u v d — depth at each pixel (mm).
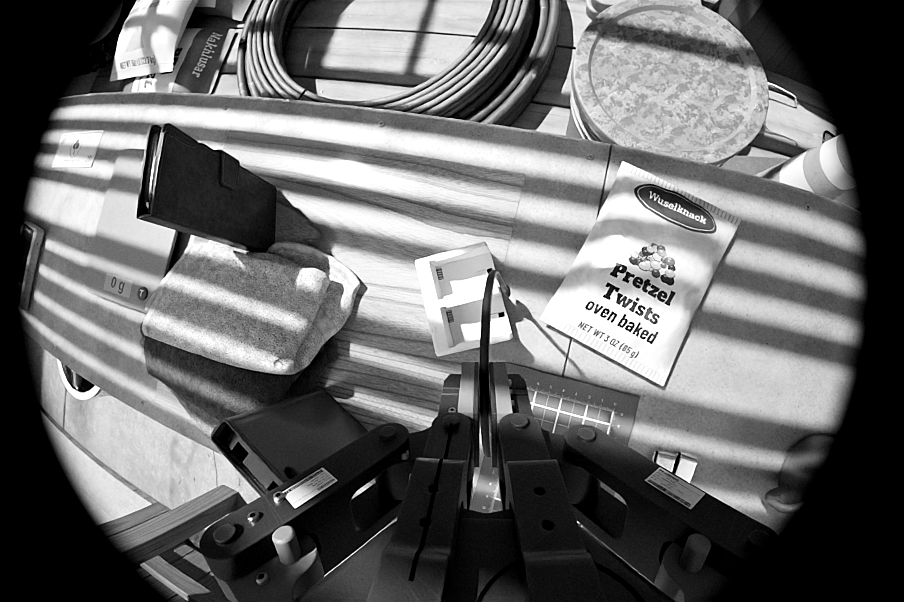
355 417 392
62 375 971
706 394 333
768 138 821
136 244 458
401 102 852
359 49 1060
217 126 478
